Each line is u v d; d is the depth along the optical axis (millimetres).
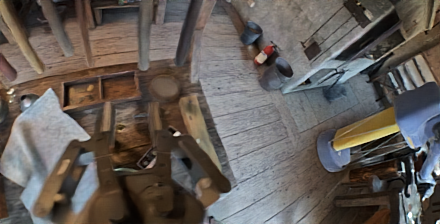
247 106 1750
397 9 852
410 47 2875
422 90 956
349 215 1741
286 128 1847
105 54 1368
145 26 282
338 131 1837
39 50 1097
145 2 238
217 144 539
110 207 76
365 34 1145
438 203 1126
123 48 1462
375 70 3770
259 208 1367
